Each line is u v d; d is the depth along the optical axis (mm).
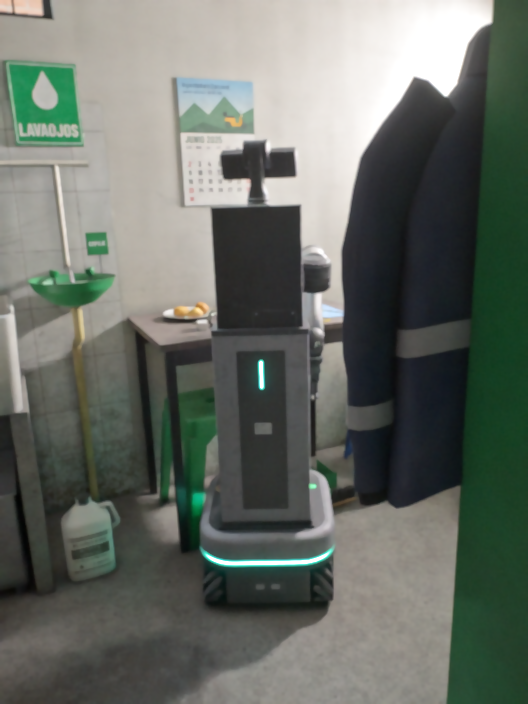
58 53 1864
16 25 1798
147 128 2032
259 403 1516
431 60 2455
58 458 2160
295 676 1405
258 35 2122
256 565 1582
